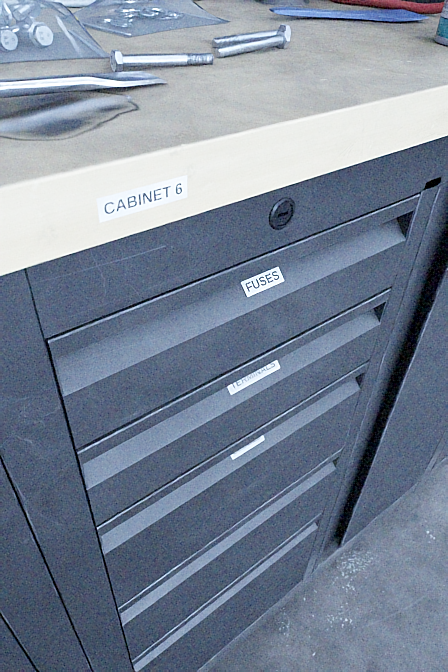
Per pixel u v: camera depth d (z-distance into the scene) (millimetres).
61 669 506
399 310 548
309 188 342
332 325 470
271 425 504
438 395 836
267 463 549
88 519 391
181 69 356
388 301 519
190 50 405
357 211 393
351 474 851
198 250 308
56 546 384
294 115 285
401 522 1103
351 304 471
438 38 464
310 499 711
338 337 505
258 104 298
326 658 896
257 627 925
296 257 376
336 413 596
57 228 225
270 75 352
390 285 500
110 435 354
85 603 462
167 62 353
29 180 206
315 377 507
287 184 303
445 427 999
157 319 341
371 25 531
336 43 449
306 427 562
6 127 251
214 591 668
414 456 967
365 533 1071
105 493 387
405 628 939
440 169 438
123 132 253
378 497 965
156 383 353
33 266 244
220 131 260
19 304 251
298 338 443
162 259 294
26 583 386
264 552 711
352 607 964
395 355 677
